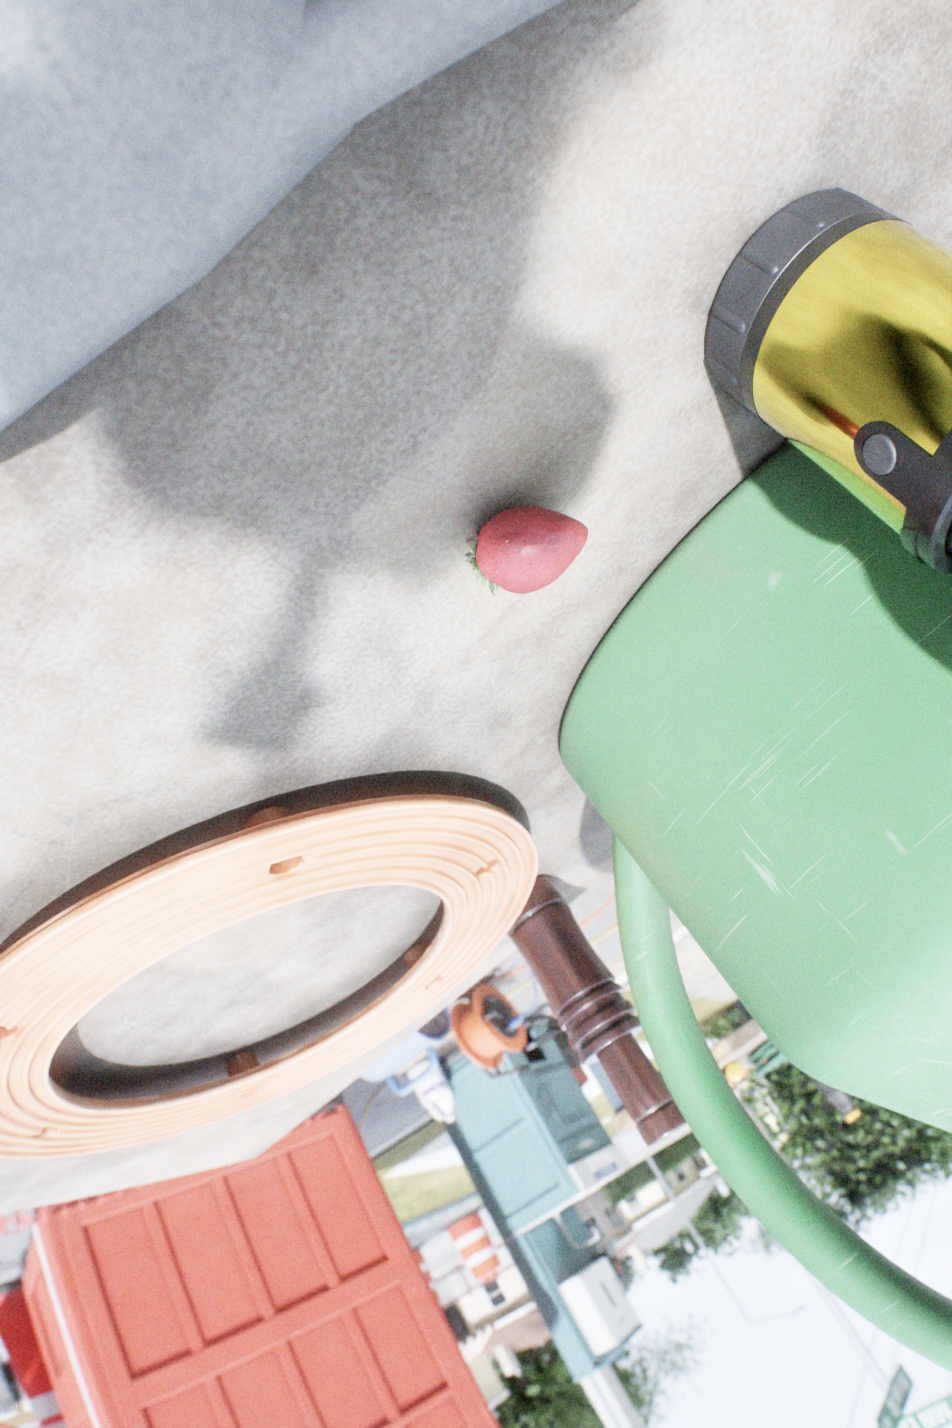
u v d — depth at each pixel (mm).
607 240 170
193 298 138
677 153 162
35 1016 245
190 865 226
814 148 176
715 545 254
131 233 102
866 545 230
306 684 227
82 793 214
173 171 99
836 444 180
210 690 210
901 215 205
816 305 174
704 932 272
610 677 279
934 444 158
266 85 99
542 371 188
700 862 261
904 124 182
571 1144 3744
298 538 188
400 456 186
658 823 274
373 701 248
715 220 179
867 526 232
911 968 209
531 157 148
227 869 240
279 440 167
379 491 190
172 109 94
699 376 214
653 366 204
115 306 110
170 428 153
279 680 220
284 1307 2676
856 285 169
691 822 260
